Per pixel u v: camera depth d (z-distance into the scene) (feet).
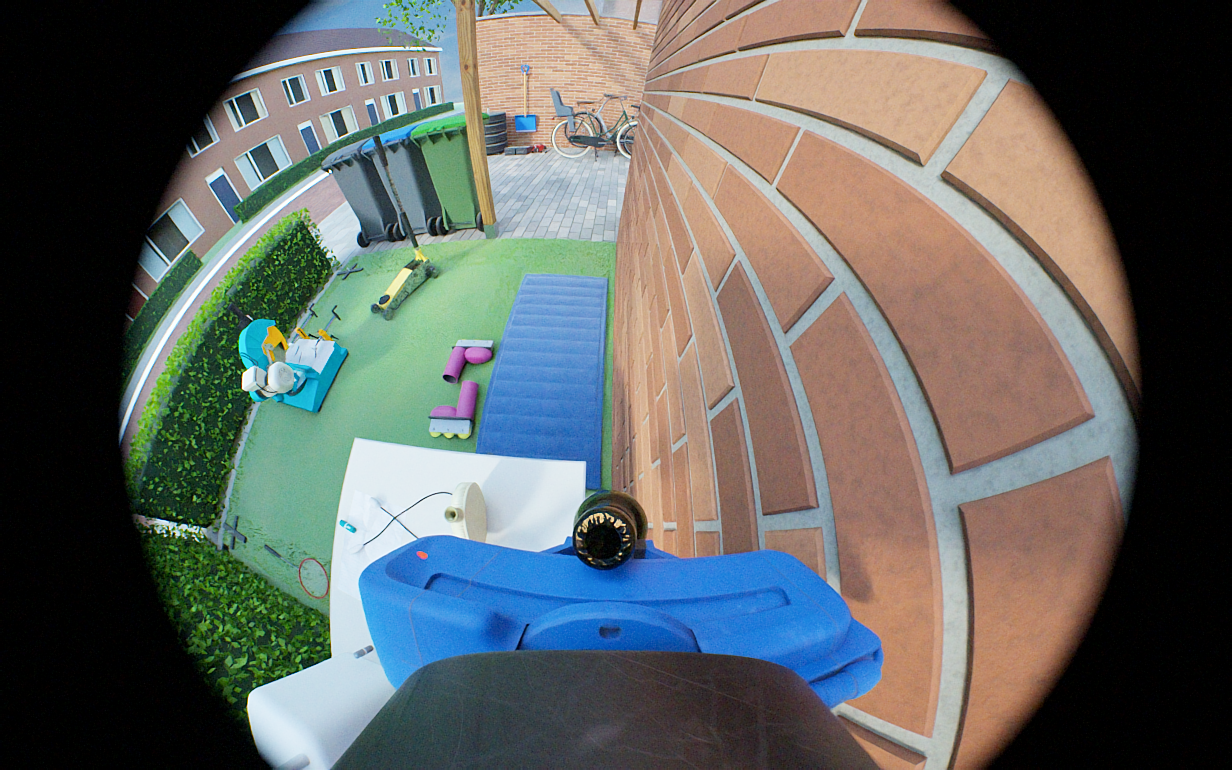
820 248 0.374
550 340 4.741
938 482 0.178
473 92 2.622
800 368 0.442
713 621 0.220
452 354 4.018
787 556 0.358
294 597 1.662
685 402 1.068
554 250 6.181
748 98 0.456
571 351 4.702
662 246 1.538
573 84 8.272
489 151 10.024
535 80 7.719
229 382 1.902
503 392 4.125
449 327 4.612
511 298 5.189
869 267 0.268
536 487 1.573
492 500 1.479
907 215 0.185
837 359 0.351
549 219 6.957
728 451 0.702
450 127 3.332
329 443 3.048
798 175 0.369
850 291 0.323
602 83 8.363
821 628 0.175
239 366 2.157
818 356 0.395
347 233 5.836
